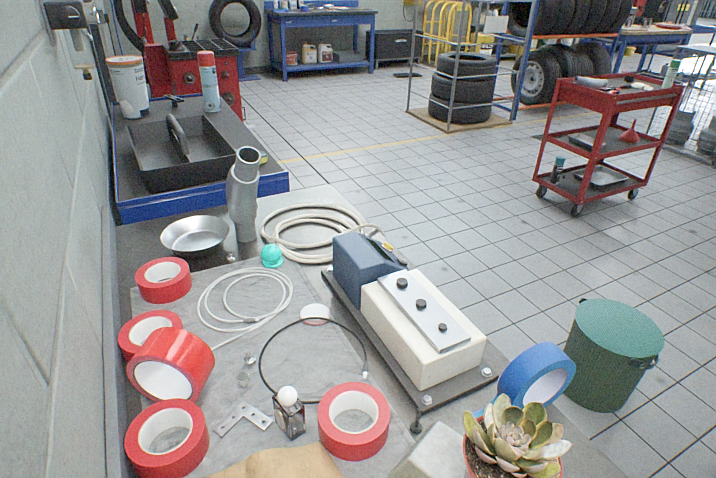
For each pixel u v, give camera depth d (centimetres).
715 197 334.5
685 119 414.7
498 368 71.2
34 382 35.3
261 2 603.9
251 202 95.1
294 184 330.7
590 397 164.3
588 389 163.3
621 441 156.2
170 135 145.4
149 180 113.5
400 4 699.2
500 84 636.3
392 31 711.0
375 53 678.8
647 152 415.5
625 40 527.4
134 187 119.6
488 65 432.7
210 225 103.0
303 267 93.4
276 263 94.2
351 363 71.3
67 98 88.1
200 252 92.3
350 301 83.1
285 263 94.3
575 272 244.9
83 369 51.4
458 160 380.4
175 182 117.6
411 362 65.8
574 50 501.9
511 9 462.5
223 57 314.8
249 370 69.4
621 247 268.5
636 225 292.6
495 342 197.7
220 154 139.0
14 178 42.7
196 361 60.2
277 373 69.1
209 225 103.0
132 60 159.6
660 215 306.0
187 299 83.4
